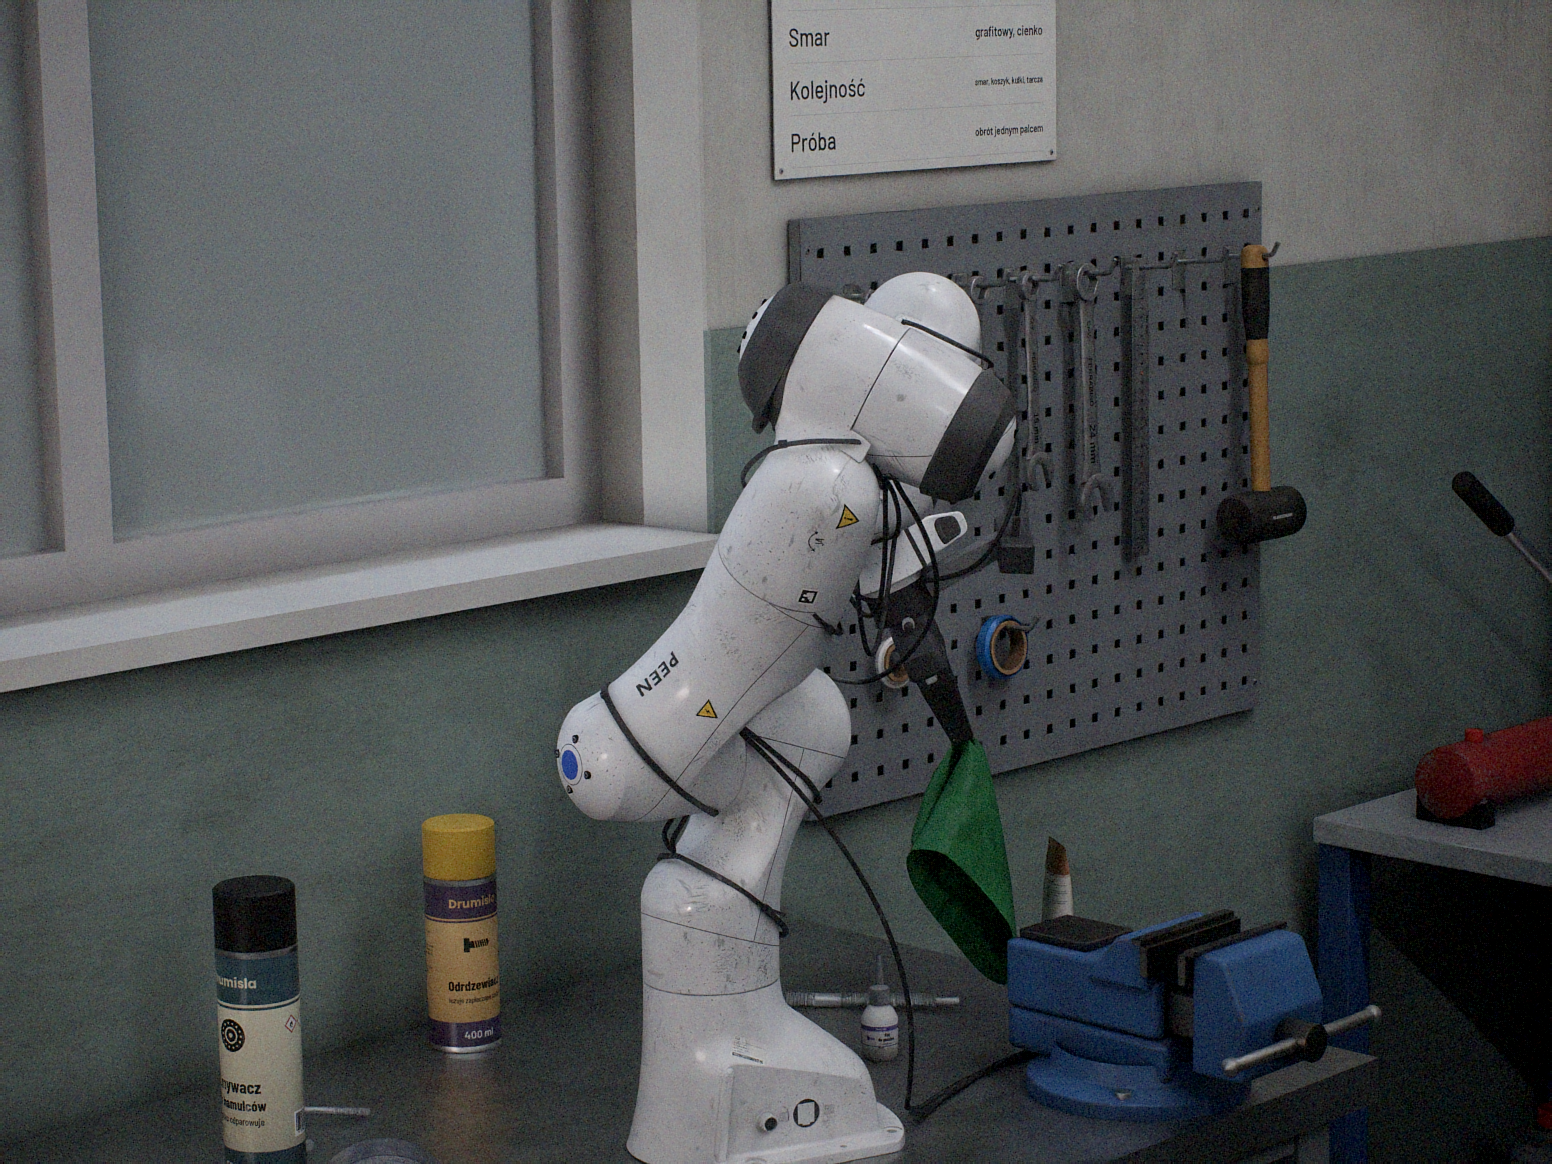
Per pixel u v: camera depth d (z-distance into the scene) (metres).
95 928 2.926
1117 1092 2.884
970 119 3.591
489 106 3.379
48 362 3.037
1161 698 3.920
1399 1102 4.345
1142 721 3.875
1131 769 3.895
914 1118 2.895
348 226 3.273
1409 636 4.254
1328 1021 4.113
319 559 3.256
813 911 3.550
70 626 2.955
